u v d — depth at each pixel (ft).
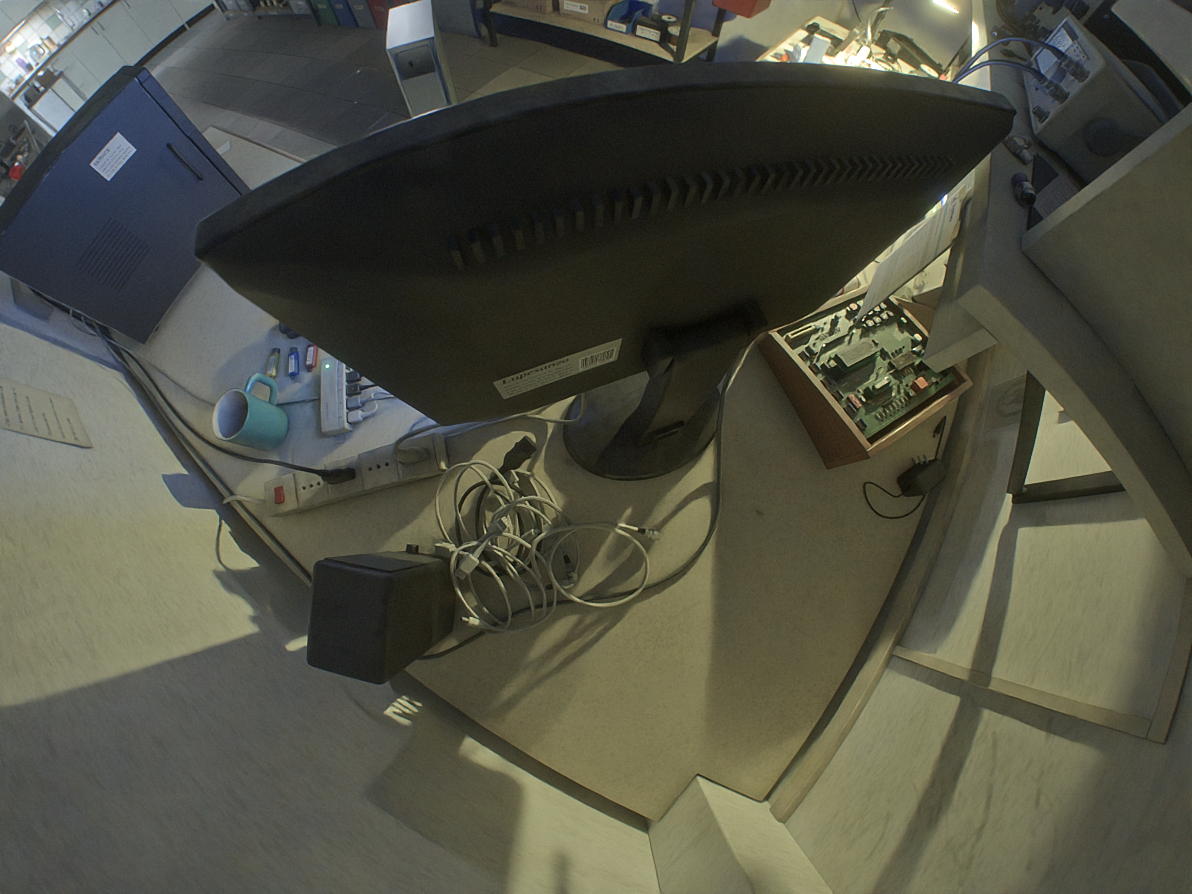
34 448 0.787
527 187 0.418
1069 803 0.478
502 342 0.664
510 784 1.370
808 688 1.605
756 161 0.469
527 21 6.126
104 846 0.261
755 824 1.256
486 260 0.464
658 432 1.498
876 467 1.829
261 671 1.059
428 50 3.562
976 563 1.363
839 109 0.432
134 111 0.973
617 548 1.715
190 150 1.393
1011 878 0.466
